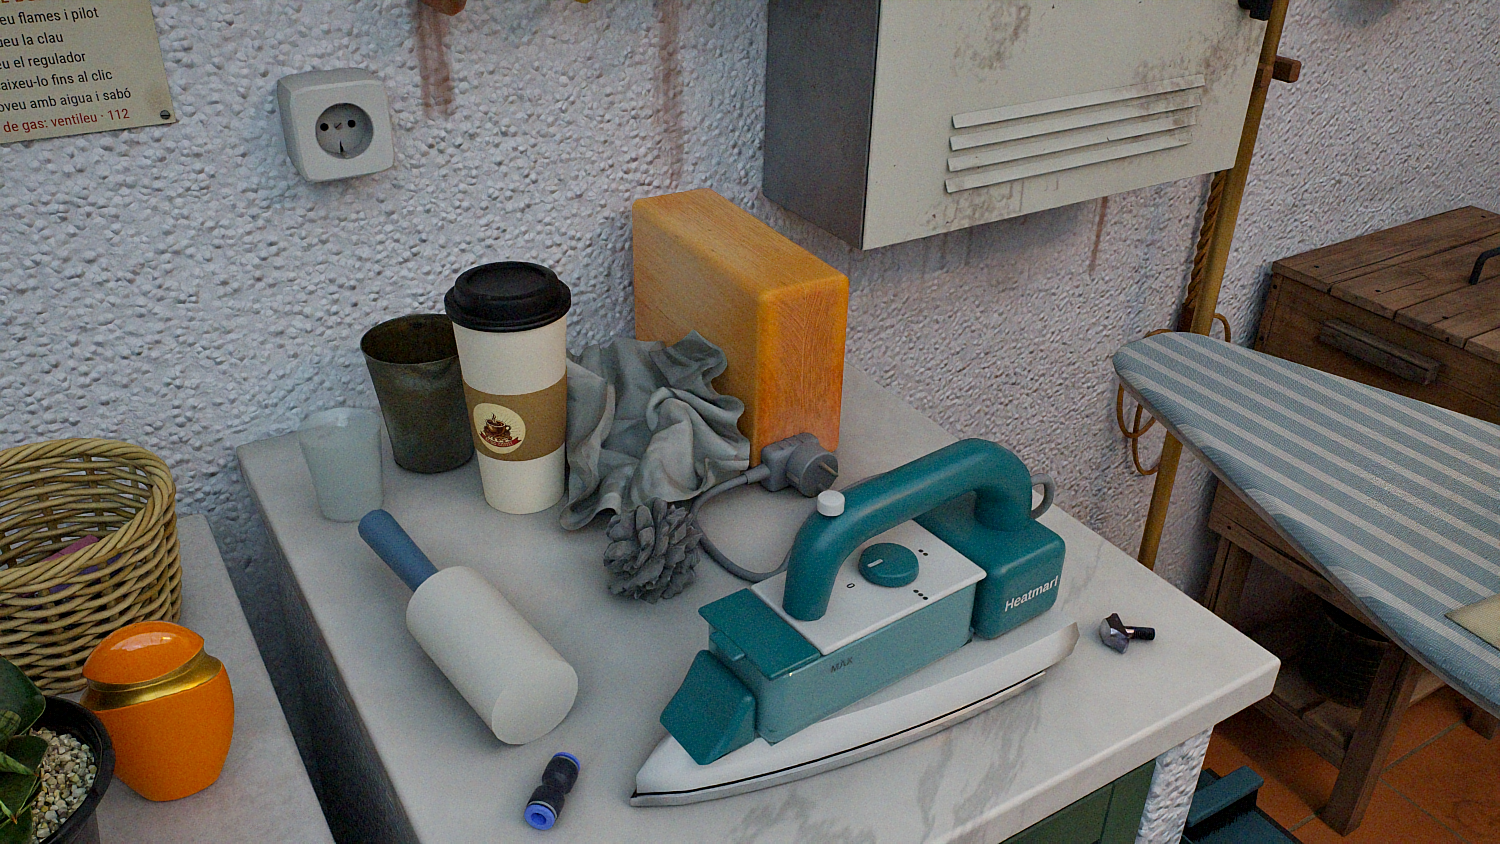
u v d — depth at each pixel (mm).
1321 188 1568
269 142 844
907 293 1246
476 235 959
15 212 778
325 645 740
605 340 1069
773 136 1048
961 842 621
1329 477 885
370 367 848
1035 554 687
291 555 805
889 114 928
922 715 667
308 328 919
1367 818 1738
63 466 760
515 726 650
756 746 628
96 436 870
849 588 655
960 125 966
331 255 904
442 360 836
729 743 611
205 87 806
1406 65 1548
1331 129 1521
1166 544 1762
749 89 1036
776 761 634
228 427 919
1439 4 1527
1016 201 1046
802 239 1141
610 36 944
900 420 982
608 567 762
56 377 837
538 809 602
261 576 991
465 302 771
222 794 638
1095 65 1024
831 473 857
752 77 1032
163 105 794
